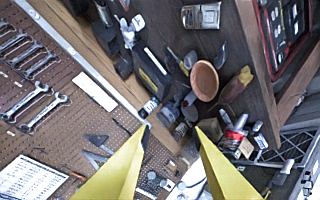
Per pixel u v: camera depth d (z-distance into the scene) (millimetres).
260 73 346
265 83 369
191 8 303
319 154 791
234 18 276
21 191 562
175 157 994
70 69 581
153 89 620
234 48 322
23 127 539
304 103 874
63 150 624
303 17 581
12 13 469
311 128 752
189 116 724
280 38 539
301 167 670
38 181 585
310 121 747
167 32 399
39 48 520
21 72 487
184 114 717
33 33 504
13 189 548
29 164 558
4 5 457
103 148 703
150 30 431
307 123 767
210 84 453
